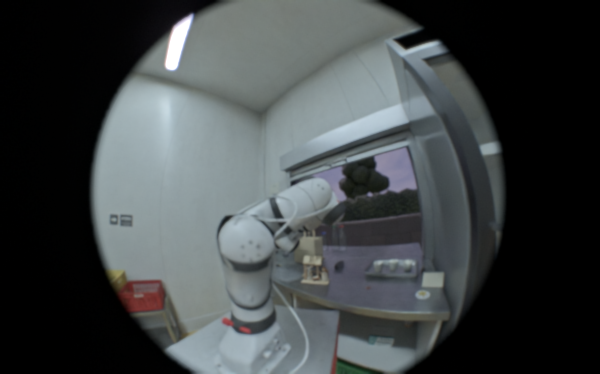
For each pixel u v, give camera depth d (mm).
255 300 228
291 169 1377
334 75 1181
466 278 141
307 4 496
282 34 835
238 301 219
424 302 239
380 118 728
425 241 560
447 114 175
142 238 723
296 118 1541
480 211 125
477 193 133
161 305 502
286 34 839
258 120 2119
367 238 2124
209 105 1454
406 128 664
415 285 353
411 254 681
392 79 755
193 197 1236
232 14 495
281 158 1382
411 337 320
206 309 985
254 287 228
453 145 205
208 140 1440
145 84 691
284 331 292
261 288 241
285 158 1339
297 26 747
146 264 685
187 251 1063
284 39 902
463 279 150
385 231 1923
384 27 602
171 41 470
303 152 1181
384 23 555
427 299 244
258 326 207
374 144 848
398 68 323
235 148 1735
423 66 188
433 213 525
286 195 342
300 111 1505
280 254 1288
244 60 1100
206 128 1423
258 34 794
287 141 1611
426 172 562
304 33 836
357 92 1003
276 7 514
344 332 547
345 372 381
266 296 251
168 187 1028
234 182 1661
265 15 585
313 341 242
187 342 160
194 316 849
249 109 1999
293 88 1658
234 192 1640
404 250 799
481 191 126
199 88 1303
